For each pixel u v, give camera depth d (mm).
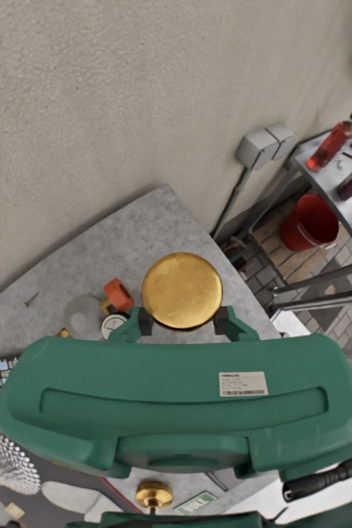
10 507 153
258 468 51
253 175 580
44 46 79
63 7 56
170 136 258
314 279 825
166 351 109
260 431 64
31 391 81
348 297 572
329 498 214
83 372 96
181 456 56
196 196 488
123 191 311
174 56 143
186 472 67
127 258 290
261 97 261
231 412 76
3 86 87
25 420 62
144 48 123
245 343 110
